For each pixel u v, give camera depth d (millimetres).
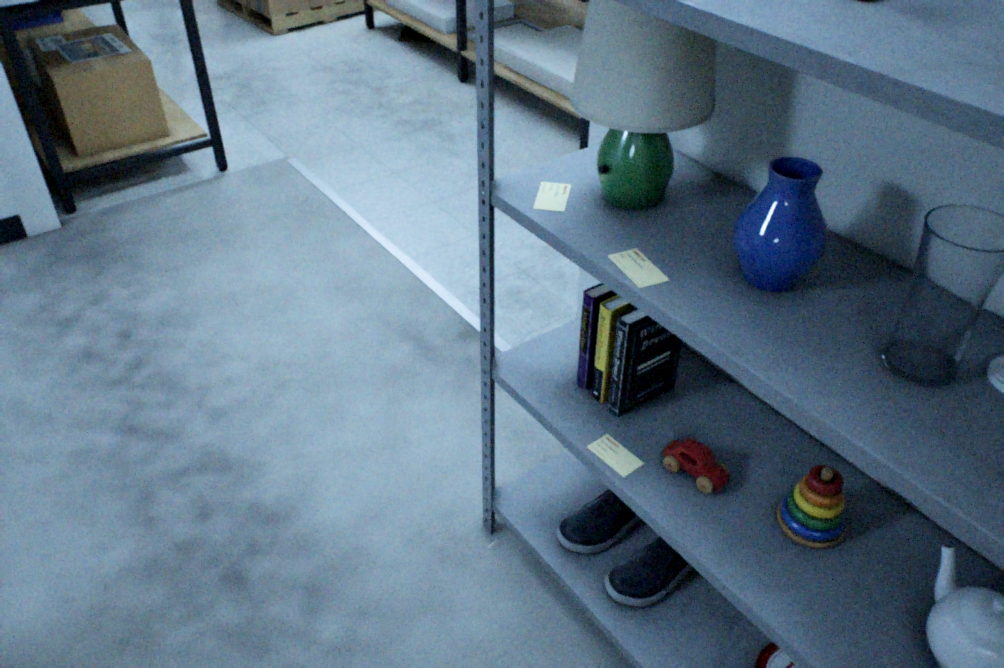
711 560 1447
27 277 3059
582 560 1965
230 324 2850
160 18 5235
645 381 1711
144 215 3402
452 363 2696
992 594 1254
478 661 1897
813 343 1223
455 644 1929
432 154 3833
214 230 3316
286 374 2652
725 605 1874
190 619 1978
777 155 1512
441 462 2364
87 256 3168
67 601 2016
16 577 2069
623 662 1897
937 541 1482
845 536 1489
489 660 1899
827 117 1402
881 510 1535
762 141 1528
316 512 2225
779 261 1256
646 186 1472
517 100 4304
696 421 1711
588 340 1705
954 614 1246
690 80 1328
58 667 1886
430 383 2621
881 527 1505
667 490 1568
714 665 1763
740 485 1579
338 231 3315
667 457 1592
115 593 2033
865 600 1389
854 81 894
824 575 1426
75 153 3448
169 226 3337
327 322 2860
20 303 2937
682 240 1439
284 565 2095
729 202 1540
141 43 4899
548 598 2024
